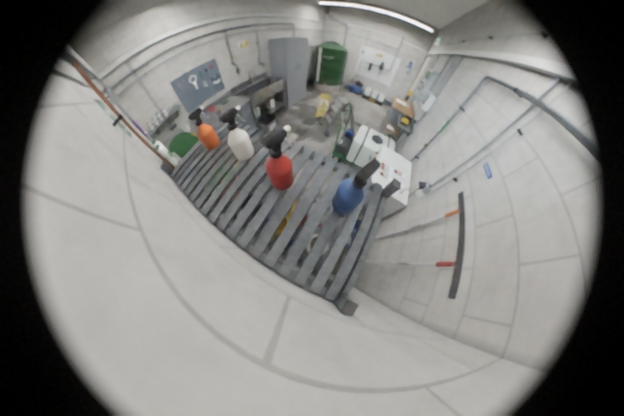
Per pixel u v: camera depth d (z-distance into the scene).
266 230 0.384
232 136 0.369
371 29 1.523
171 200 0.242
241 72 1.598
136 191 0.110
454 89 0.585
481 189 0.335
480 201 0.330
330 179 2.208
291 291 0.274
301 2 0.872
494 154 0.255
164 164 0.381
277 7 0.789
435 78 0.966
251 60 1.545
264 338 0.084
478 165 0.370
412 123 1.684
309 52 2.504
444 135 0.763
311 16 1.373
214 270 0.152
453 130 0.635
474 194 0.378
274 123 2.264
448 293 0.315
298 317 0.164
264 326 0.104
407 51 1.639
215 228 0.373
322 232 0.393
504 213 0.183
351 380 0.053
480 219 0.307
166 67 0.512
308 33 1.855
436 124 0.928
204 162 0.463
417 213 0.883
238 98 1.700
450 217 0.519
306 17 1.320
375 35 1.661
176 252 0.112
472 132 0.419
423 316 0.358
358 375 0.061
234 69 1.435
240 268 0.229
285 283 0.311
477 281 0.211
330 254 0.371
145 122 0.711
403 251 0.837
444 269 0.412
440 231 0.562
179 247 0.127
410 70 2.093
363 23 1.446
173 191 0.318
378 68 2.585
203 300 0.083
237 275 0.191
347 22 1.572
